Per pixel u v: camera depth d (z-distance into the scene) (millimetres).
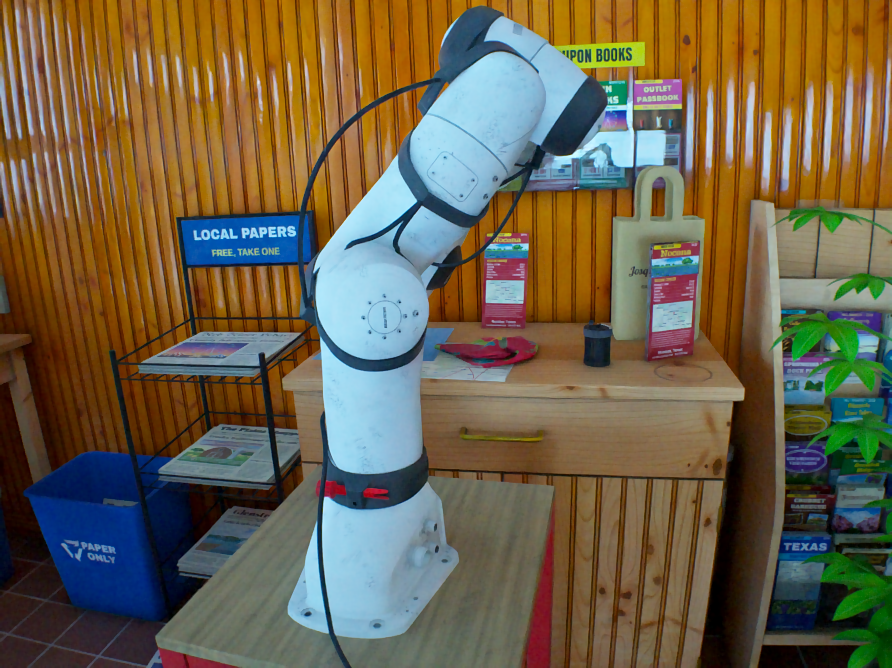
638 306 1301
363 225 693
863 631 901
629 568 1171
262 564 768
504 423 1139
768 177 1335
